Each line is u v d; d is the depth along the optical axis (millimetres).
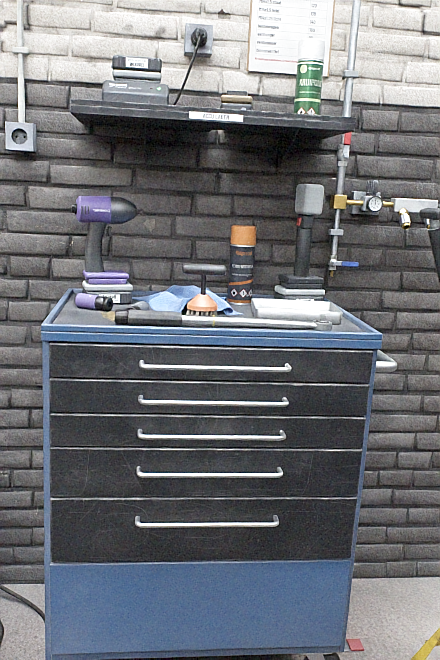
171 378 1306
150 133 1671
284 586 1448
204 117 1416
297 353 1321
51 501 1339
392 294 1839
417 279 1837
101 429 1314
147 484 1353
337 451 1381
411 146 1749
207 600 1436
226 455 1356
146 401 1274
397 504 1998
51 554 1366
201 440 1343
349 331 1391
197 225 1737
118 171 1683
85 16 1591
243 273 1624
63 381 1283
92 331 1266
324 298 1745
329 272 1807
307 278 1621
